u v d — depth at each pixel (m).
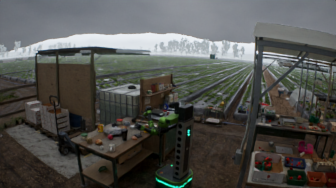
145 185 3.016
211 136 5.132
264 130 3.444
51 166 3.147
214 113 6.485
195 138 4.994
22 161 3.063
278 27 2.169
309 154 3.297
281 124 3.451
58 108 4.624
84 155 3.761
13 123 4.805
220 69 25.120
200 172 3.454
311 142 4.456
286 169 1.903
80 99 4.491
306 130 3.075
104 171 2.872
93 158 3.694
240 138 4.991
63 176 2.935
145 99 3.958
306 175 1.709
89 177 2.680
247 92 10.069
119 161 2.487
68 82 4.605
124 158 2.585
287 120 3.428
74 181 2.862
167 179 2.807
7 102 4.530
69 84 4.598
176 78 14.210
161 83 4.495
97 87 9.349
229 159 3.918
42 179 2.706
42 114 4.383
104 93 4.109
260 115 3.942
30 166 2.979
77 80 4.440
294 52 3.423
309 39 1.430
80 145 2.555
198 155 4.110
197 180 3.201
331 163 1.707
